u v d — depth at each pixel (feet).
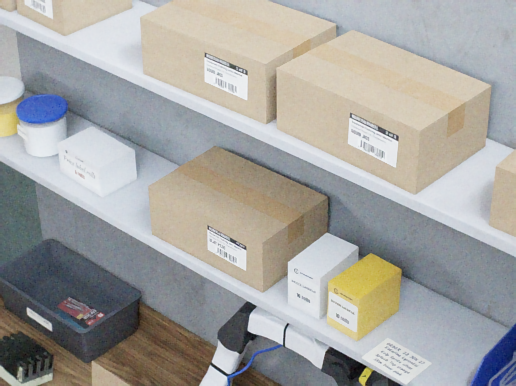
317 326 7.215
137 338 9.960
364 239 7.721
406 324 7.215
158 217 7.886
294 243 7.570
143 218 8.183
